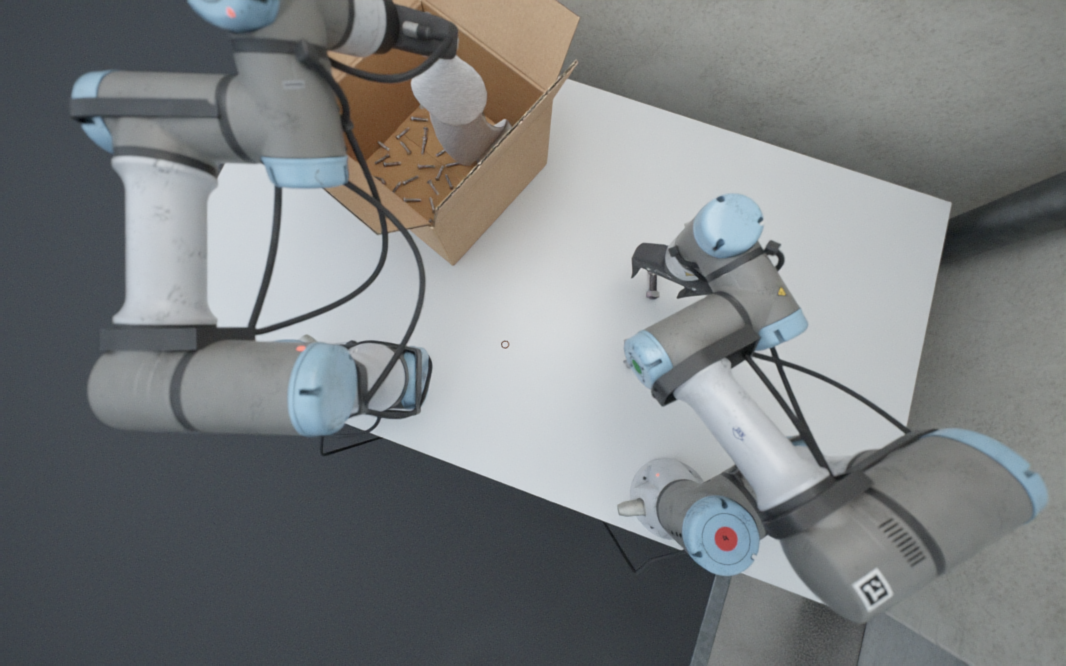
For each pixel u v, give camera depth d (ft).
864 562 0.903
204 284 1.073
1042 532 1.971
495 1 1.869
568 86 2.665
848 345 2.397
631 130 2.616
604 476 2.271
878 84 2.368
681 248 1.517
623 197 2.541
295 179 1.008
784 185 2.559
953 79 2.200
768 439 1.105
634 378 2.360
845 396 2.349
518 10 1.835
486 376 2.357
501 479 2.266
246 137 0.965
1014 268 2.541
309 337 2.226
